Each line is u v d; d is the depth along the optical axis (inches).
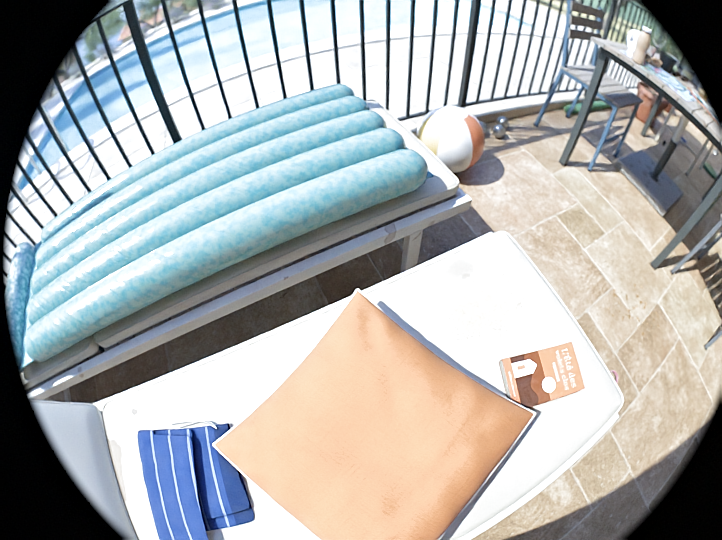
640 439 29.79
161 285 25.00
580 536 23.84
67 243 27.42
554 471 19.40
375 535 14.28
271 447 17.45
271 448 17.41
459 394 19.31
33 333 19.77
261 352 25.32
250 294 30.66
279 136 35.15
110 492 16.13
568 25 43.41
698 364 34.07
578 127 50.78
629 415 32.13
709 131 24.06
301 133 33.44
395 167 30.37
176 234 27.49
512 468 19.62
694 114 25.44
